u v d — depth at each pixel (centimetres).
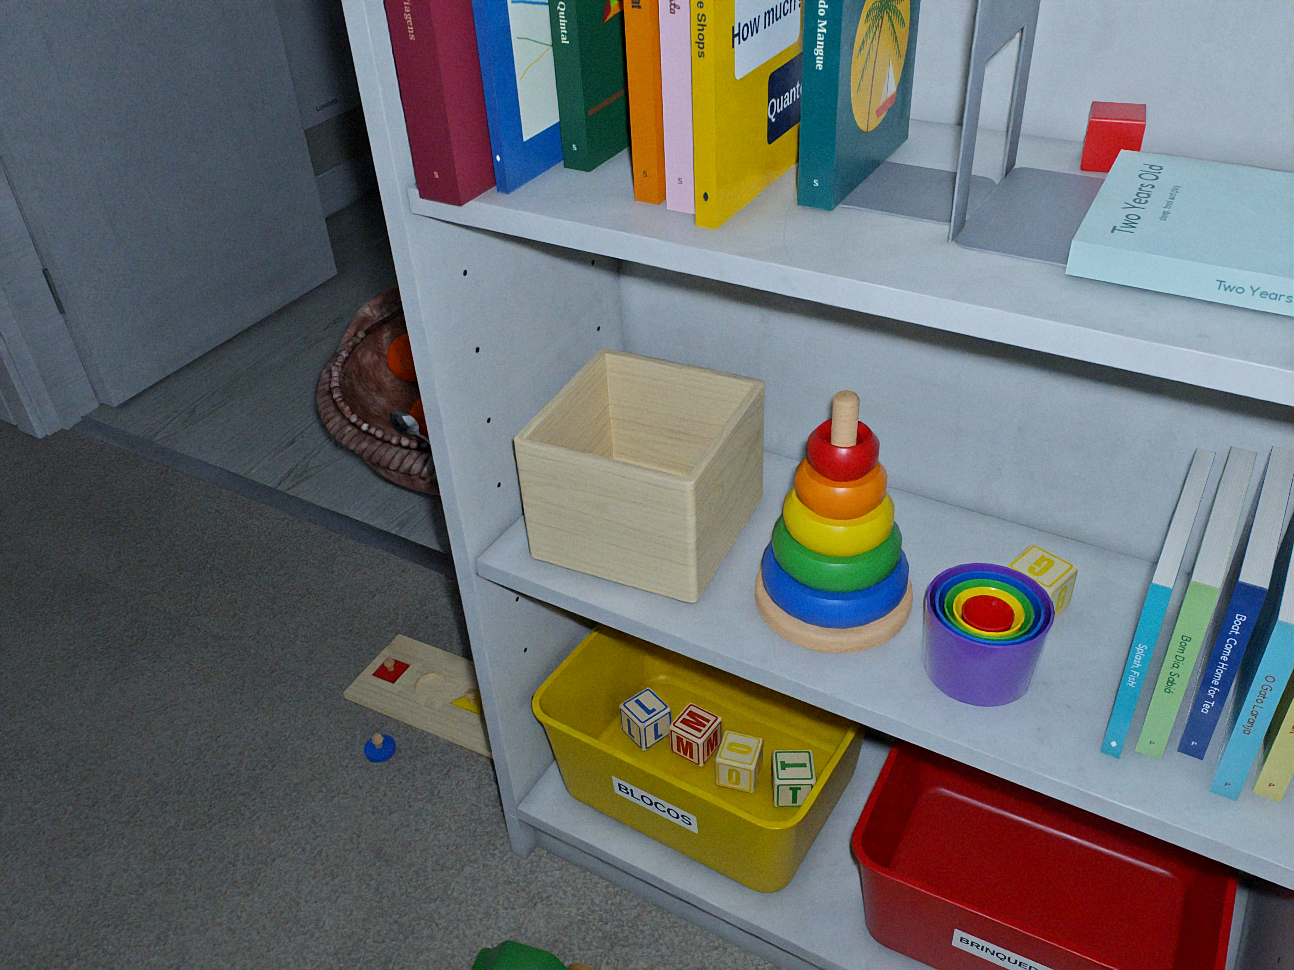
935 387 90.0
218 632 146.4
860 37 62.8
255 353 204.5
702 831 100.7
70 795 126.4
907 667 80.8
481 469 89.9
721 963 106.8
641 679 122.1
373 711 134.3
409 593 150.7
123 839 121.3
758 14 62.9
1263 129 68.2
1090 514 89.1
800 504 80.6
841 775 105.6
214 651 143.6
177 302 195.2
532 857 117.1
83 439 184.5
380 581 152.9
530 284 88.8
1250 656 72.1
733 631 84.6
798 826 95.8
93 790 126.8
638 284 99.9
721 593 87.9
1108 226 58.7
